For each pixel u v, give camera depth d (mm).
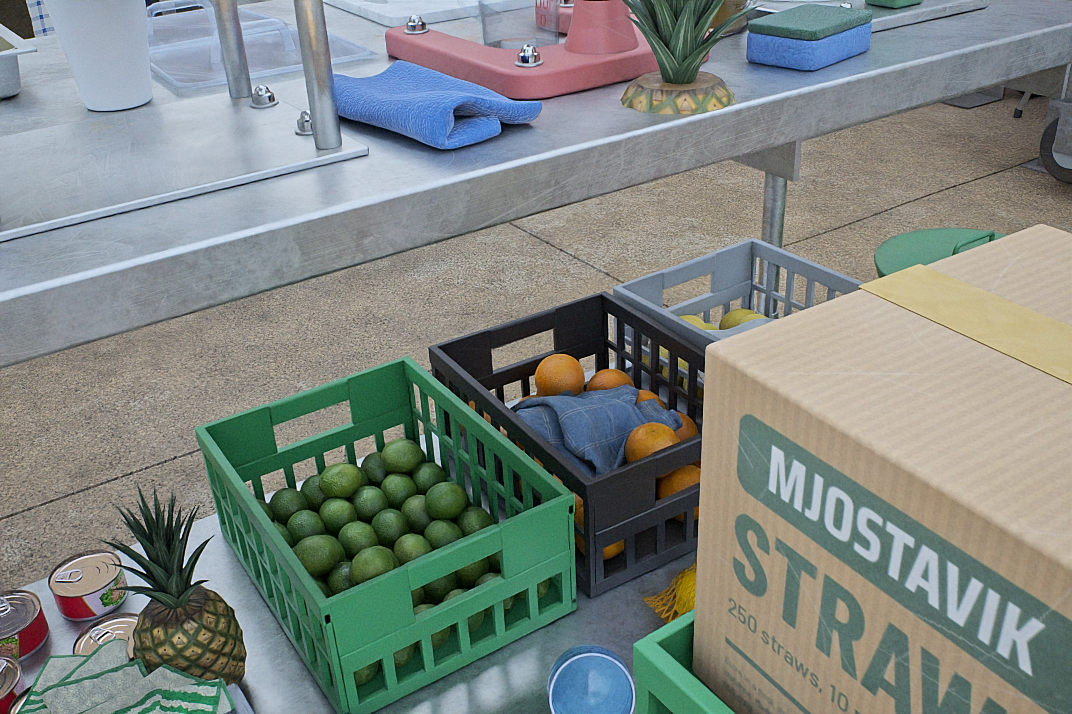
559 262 2712
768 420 472
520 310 2476
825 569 467
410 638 1076
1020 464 401
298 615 1104
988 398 444
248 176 627
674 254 2723
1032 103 3779
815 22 807
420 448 1439
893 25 918
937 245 1813
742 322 1640
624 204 3060
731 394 491
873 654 455
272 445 1356
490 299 2537
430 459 1455
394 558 1237
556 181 664
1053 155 2930
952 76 848
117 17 760
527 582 1144
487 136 674
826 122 784
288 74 874
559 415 1317
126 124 740
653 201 3070
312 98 647
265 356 2334
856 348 488
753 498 500
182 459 1983
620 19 785
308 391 1356
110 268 528
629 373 1670
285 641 1193
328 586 1205
